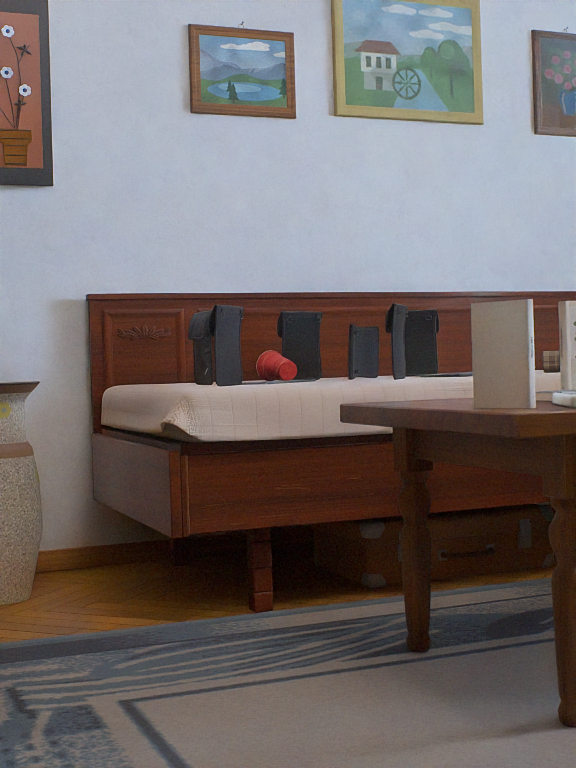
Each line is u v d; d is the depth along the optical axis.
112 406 2.933
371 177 3.457
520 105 3.658
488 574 2.851
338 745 1.593
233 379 2.632
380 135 3.468
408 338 3.184
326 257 3.402
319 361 3.069
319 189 3.392
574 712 1.631
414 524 2.082
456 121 3.551
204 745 1.611
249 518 2.420
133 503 2.649
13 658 2.131
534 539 2.892
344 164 3.423
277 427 2.414
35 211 3.074
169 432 2.460
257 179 3.317
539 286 3.690
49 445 3.094
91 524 3.139
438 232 3.547
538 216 3.687
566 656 1.631
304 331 3.027
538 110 3.666
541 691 1.818
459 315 3.521
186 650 2.156
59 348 3.102
